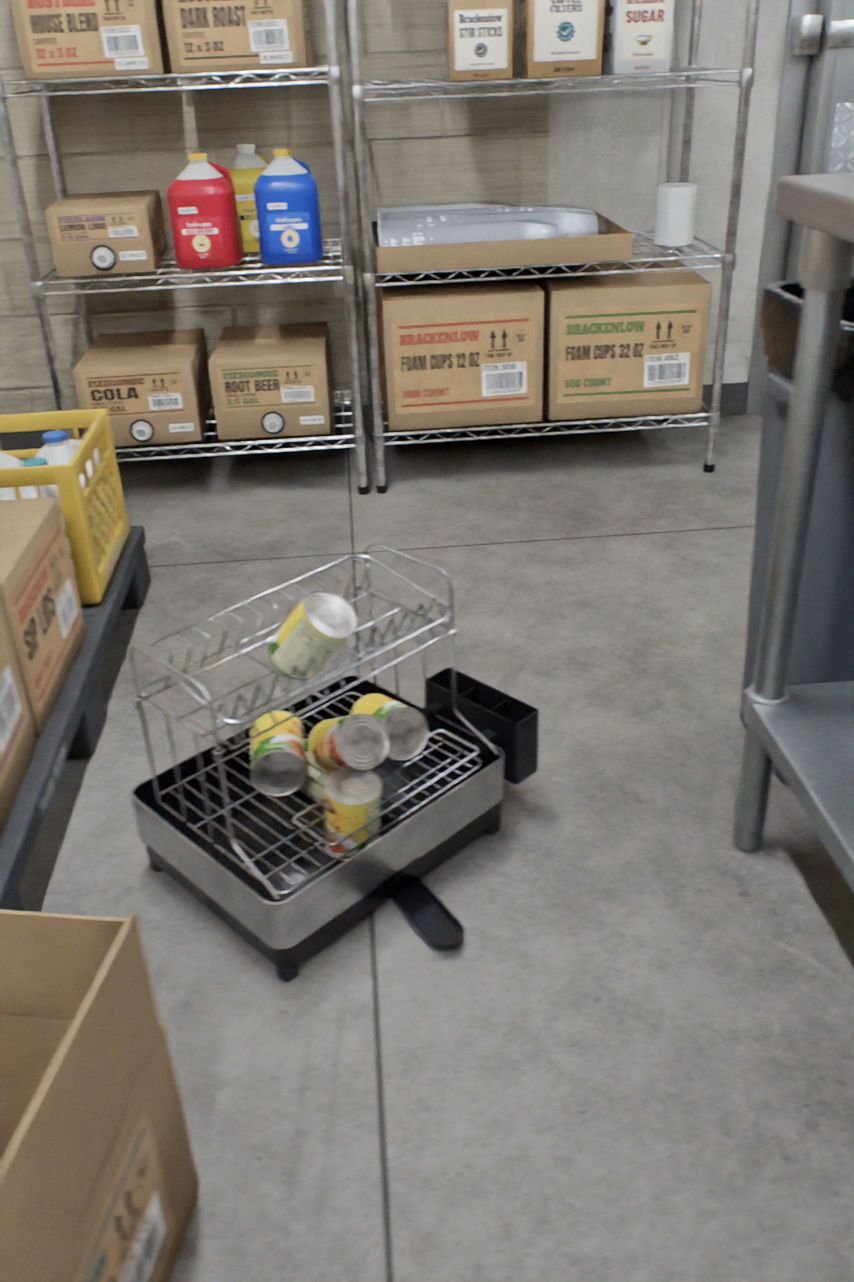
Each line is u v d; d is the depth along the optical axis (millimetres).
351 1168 1122
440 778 1606
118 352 2770
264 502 2776
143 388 2656
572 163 2888
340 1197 1094
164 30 2459
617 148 2879
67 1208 799
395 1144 1144
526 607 2211
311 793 1480
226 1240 1059
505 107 2809
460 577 2346
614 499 2706
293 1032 1279
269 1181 1112
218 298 2982
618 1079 1205
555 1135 1147
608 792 1662
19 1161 724
